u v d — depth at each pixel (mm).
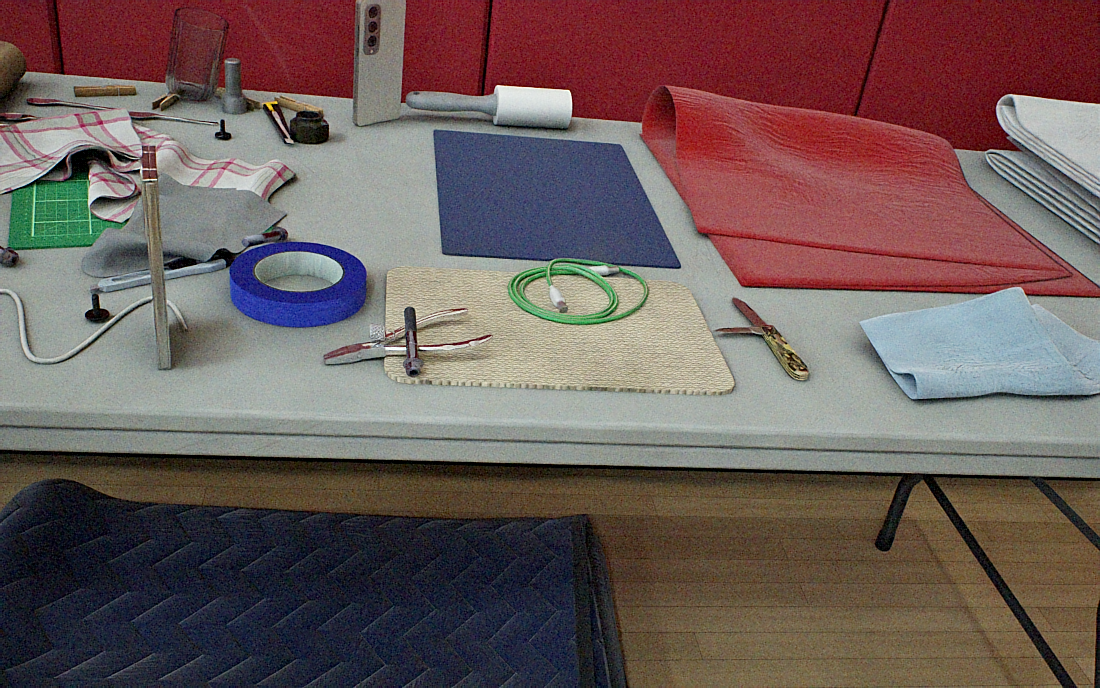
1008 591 1534
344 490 1861
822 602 1770
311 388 825
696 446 863
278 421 794
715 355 943
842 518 1975
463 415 820
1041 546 1979
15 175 1071
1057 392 954
